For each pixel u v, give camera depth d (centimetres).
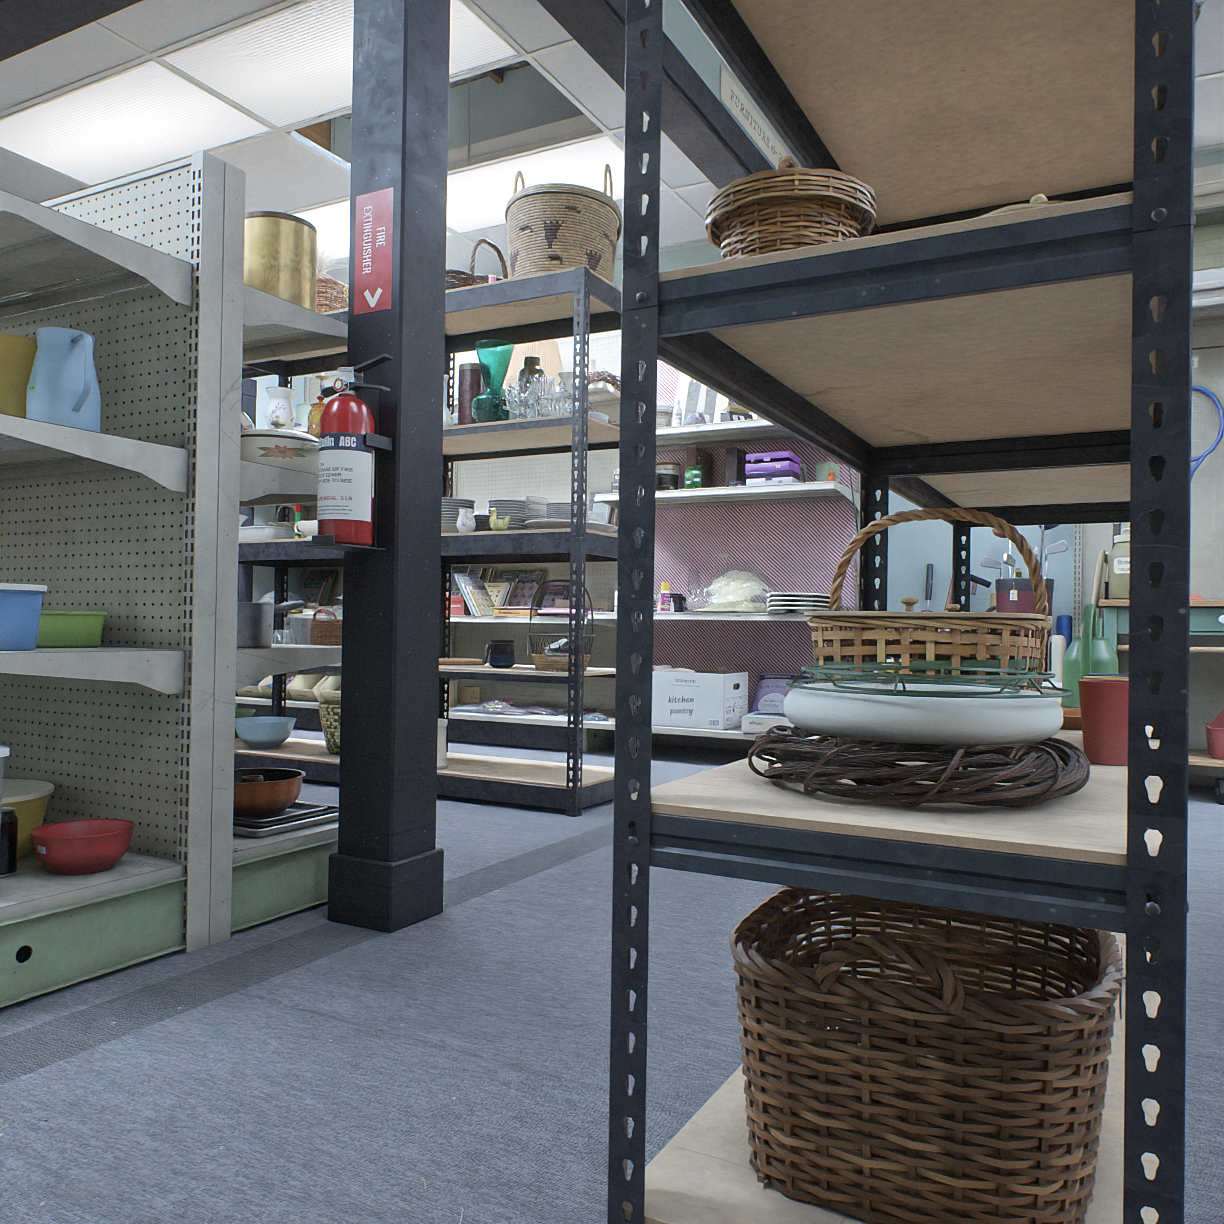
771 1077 92.5
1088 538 431.7
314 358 445.6
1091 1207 91.3
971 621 119.0
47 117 403.5
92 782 202.6
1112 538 427.3
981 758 87.6
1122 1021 135.3
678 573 522.5
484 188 462.8
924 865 78.1
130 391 199.1
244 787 220.8
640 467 90.3
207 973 176.2
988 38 115.8
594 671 344.0
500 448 390.6
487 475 581.8
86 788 203.5
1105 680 125.1
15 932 159.8
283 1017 157.2
